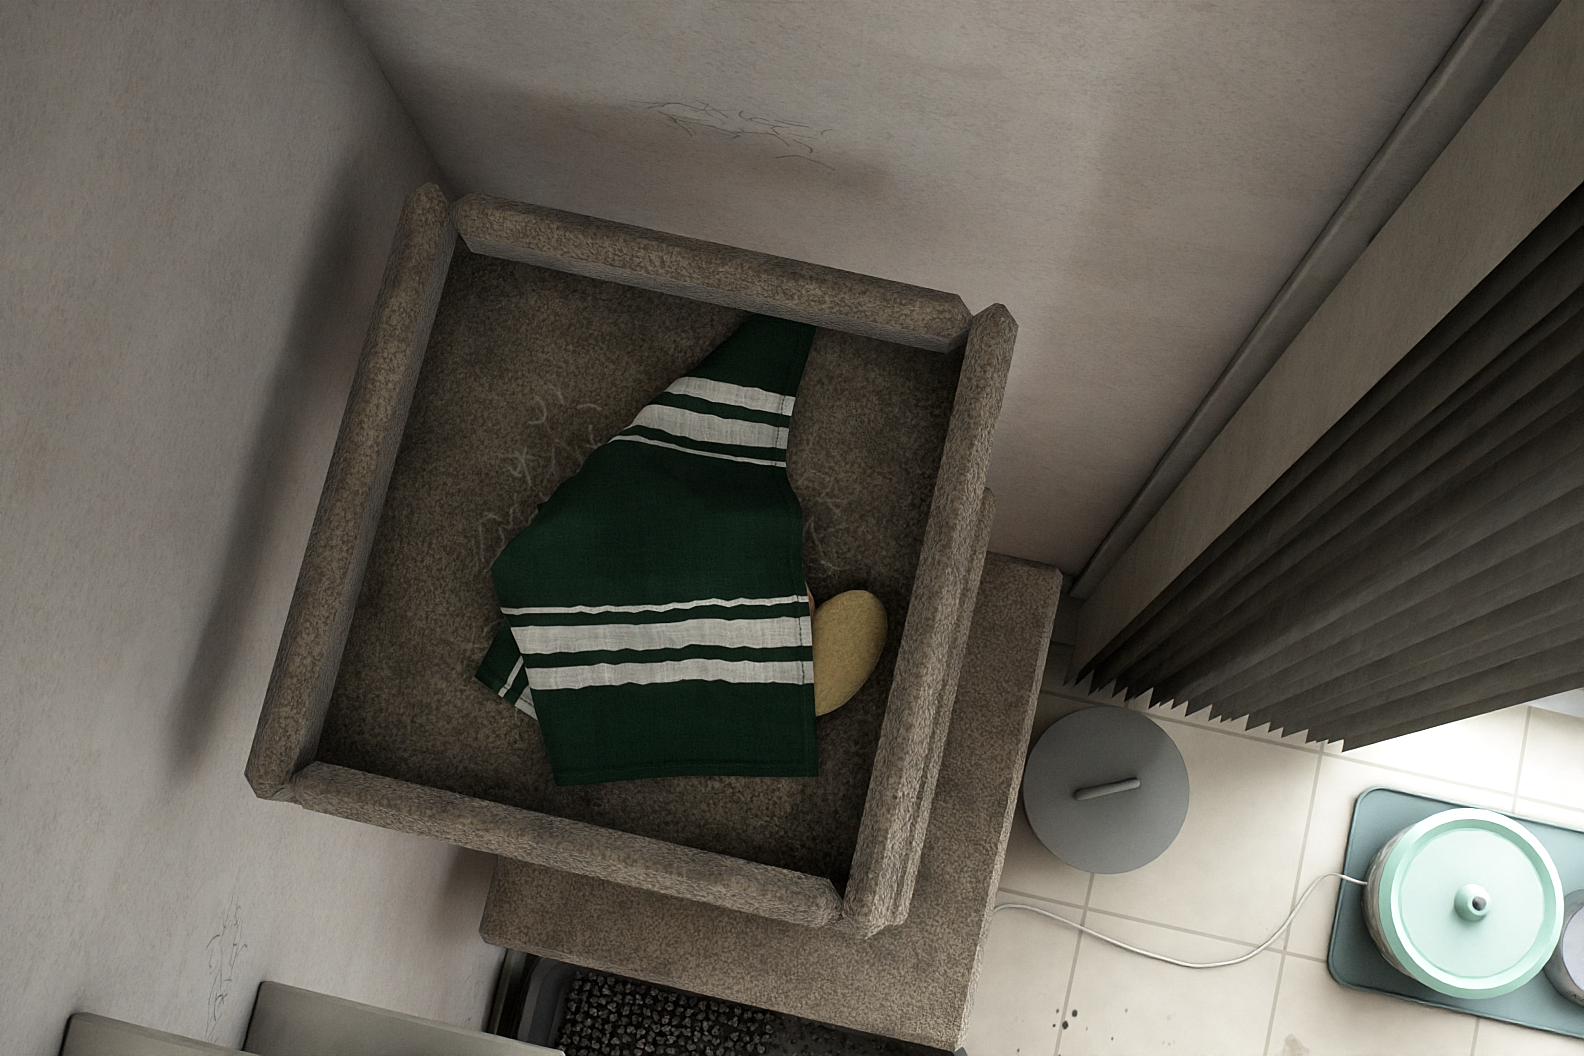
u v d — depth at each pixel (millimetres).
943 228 1121
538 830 964
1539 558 1095
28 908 847
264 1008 1209
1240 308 1140
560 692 1010
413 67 1054
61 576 811
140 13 769
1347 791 2172
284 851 1207
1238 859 2158
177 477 912
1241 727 2186
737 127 1036
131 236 806
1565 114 635
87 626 847
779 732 1012
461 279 1068
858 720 1022
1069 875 2156
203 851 1059
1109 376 1343
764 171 1094
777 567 1002
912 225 1128
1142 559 1648
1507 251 660
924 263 1191
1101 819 1945
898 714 975
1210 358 1249
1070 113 920
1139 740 1963
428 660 1028
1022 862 2159
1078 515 1822
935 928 1675
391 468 1034
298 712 979
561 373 1057
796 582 1004
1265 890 2152
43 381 757
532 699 1015
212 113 860
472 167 1204
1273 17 780
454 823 963
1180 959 2139
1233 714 2084
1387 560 1170
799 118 1004
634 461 1009
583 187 1194
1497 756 2178
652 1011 2091
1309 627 1492
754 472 1035
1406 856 2037
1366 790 2164
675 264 1020
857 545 1039
